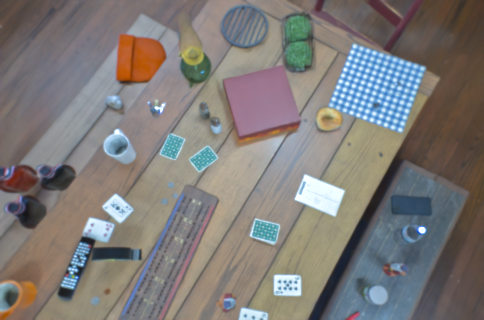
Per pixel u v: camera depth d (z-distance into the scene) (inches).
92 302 51.99
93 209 55.14
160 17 97.55
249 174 56.57
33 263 53.31
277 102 56.81
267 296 52.29
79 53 94.78
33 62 94.00
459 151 89.16
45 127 89.97
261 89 57.32
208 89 60.02
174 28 96.83
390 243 66.25
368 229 66.85
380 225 67.00
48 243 53.96
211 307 51.92
